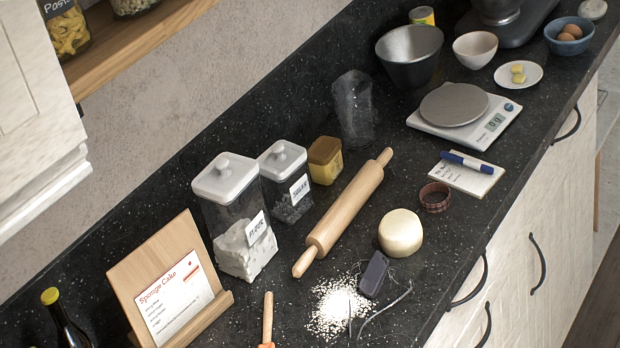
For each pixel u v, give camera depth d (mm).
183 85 1453
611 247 2545
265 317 1303
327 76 1827
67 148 851
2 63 767
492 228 1395
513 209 1528
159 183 1429
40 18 793
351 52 1895
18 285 1229
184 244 1343
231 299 1374
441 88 1754
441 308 1264
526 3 1992
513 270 1599
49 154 833
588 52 1790
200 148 1504
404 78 1818
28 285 1232
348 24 1861
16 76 782
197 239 1360
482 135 1585
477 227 1381
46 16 1014
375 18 1959
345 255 1411
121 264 1264
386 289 1310
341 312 1291
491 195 1446
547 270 1813
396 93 1862
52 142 833
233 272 1434
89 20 1184
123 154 1361
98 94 1291
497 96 1685
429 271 1319
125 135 1357
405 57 1938
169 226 1321
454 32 2055
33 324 1250
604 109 2137
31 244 1235
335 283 1355
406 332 1218
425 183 1531
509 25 1914
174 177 1459
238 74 1579
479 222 1391
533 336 1818
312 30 1765
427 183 1529
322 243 1388
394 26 2048
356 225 1476
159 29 1092
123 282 1268
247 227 1367
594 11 1906
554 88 1699
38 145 819
